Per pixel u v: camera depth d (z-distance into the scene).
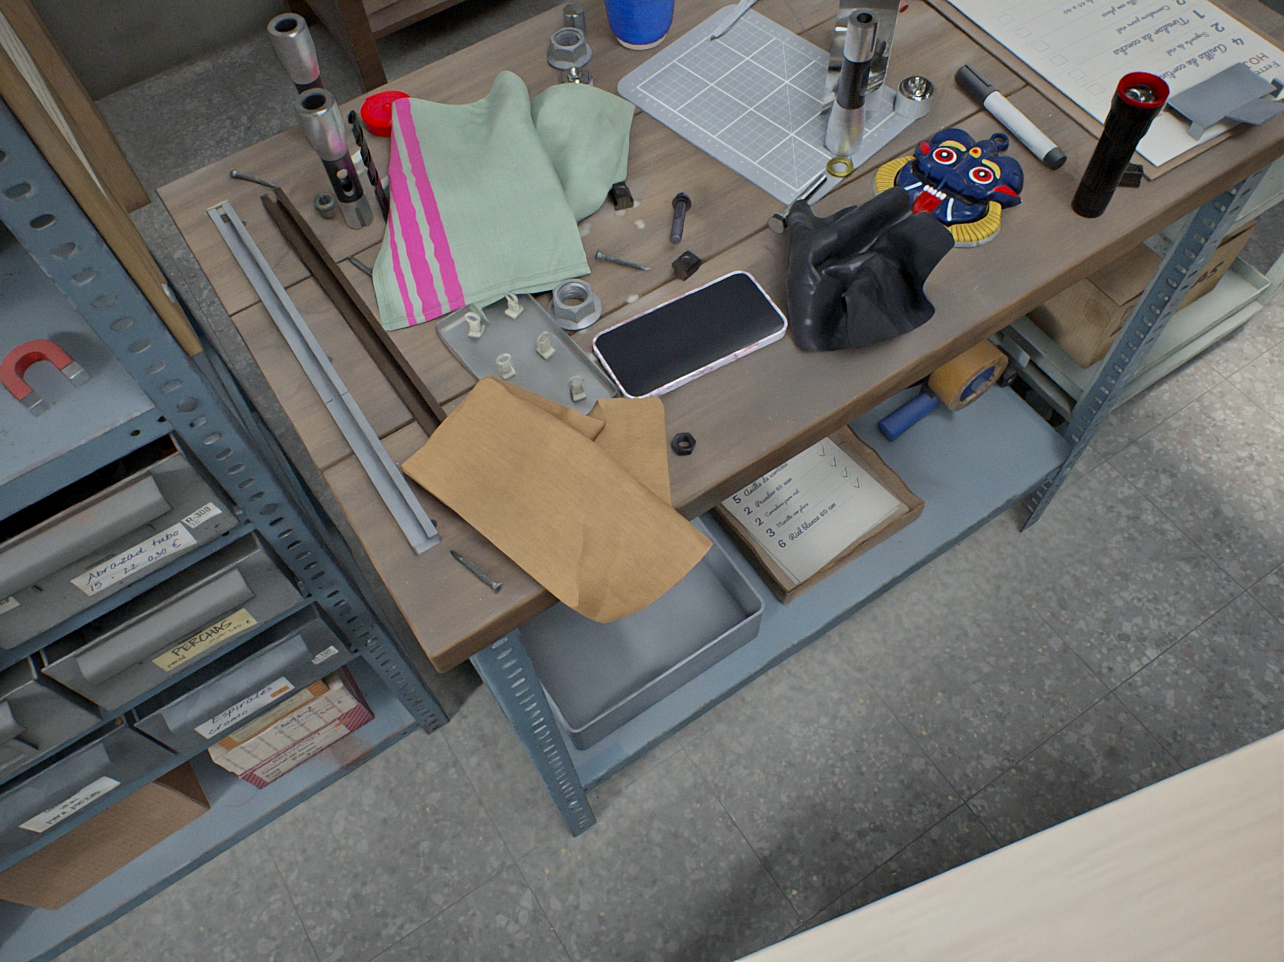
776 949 0.578
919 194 0.852
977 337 0.828
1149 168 0.873
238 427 0.850
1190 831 0.598
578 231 0.875
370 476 0.747
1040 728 1.539
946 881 0.591
